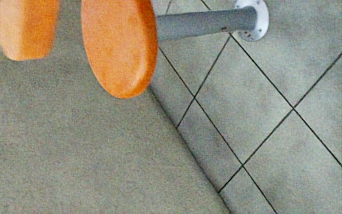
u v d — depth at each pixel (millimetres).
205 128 1390
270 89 1109
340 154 970
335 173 993
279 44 1051
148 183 1338
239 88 1209
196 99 1397
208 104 1348
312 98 1002
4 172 1198
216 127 1339
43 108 1397
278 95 1090
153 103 1585
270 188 1191
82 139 1366
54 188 1217
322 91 974
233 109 1251
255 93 1159
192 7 1310
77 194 1229
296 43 1007
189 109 1444
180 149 1478
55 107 1416
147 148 1431
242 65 1178
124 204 1259
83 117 1428
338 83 934
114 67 883
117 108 1507
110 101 1519
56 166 1268
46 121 1366
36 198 1179
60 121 1384
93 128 1411
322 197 1041
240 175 1290
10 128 1302
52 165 1265
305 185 1079
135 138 1443
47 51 394
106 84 931
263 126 1161
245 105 1204
